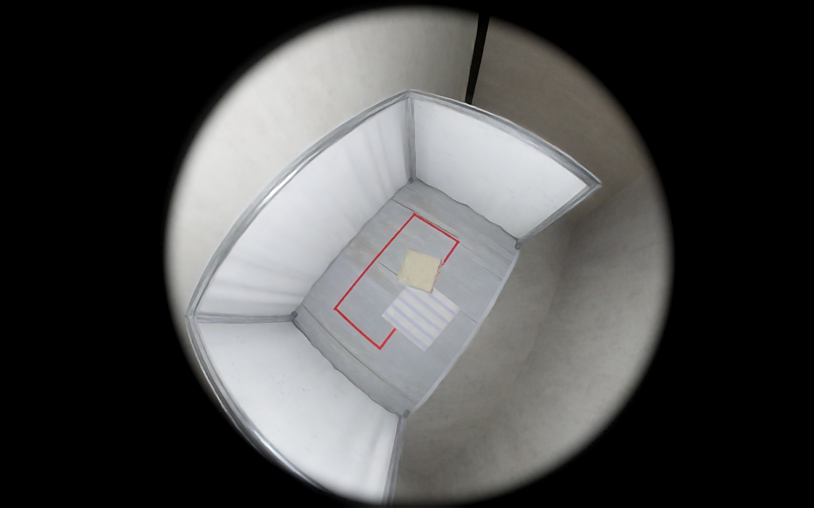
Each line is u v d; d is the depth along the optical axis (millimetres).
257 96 288
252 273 616
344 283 1135
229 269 489
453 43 712
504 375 1512
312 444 356
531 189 817
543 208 850
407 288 1123
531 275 1872
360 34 355
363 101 665
